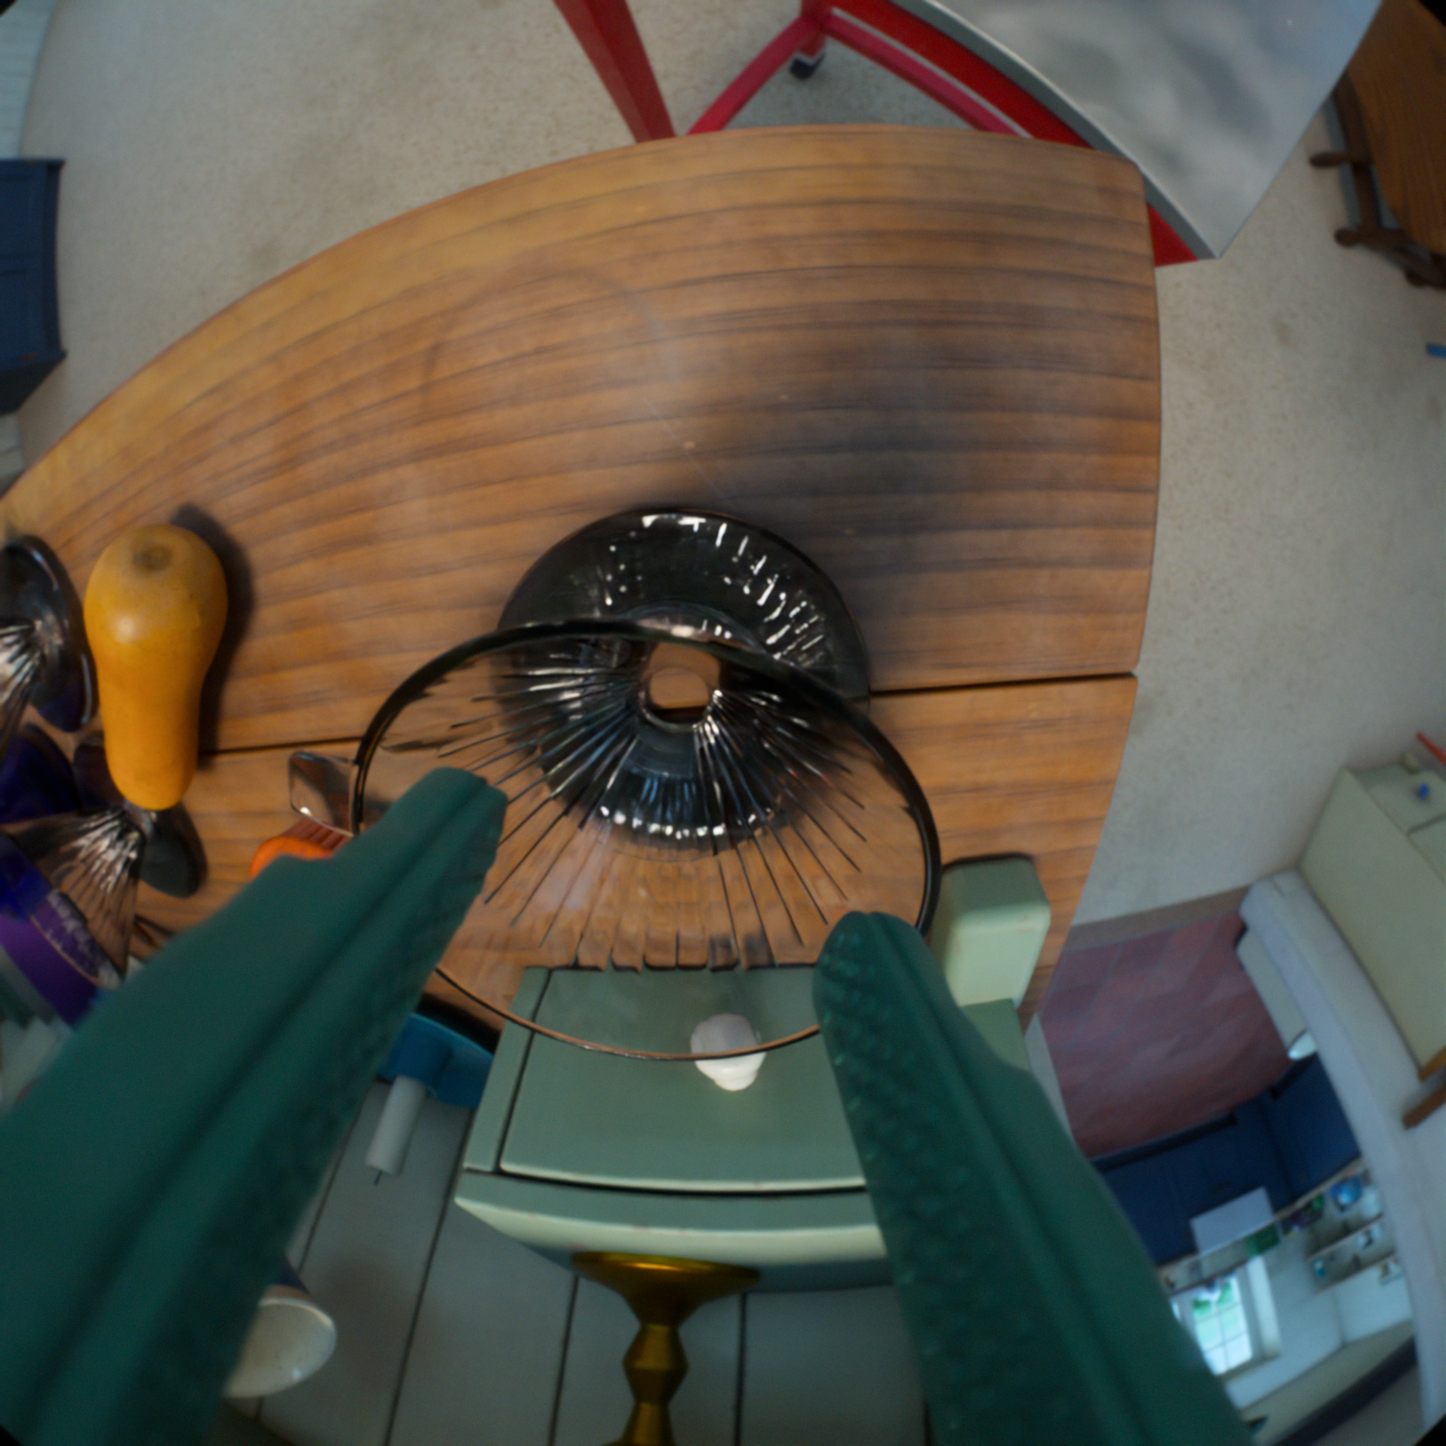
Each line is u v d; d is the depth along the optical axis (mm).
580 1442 156
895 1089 58
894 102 618
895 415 147
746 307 135
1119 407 137
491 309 136
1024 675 183
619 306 136
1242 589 984
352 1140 327
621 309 137
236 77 478
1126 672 184
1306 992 1078
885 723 194
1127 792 1258
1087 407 139
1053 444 146
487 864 77
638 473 160
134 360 811
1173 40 85
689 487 161
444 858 58
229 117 538
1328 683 1062
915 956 75
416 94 601
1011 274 123
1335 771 1192
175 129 510
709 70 607
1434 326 520
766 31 556
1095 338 128
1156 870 1384
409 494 163
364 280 129
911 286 129
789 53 471
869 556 168
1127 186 101
